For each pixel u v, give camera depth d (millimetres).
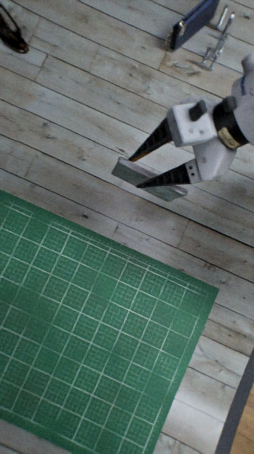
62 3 713
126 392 644
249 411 1346
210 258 670
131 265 665
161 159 686
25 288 660
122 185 681
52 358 649
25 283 661
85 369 647
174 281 663
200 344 655
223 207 679
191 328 655
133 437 637
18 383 644
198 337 654
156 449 638
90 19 711
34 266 663
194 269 667
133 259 666
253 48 708
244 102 270
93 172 683
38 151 686
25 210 673
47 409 641
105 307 657
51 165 684
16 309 656
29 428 638
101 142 689
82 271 663
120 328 654
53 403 642
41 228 670
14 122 691
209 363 652
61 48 705
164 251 670
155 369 648
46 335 652
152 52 706
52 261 665
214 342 656
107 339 652
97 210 676
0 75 699
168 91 699
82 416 640
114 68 702
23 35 707
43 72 700
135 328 654
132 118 693
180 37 663
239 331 658
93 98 696
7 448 638
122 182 682
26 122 691
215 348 655
